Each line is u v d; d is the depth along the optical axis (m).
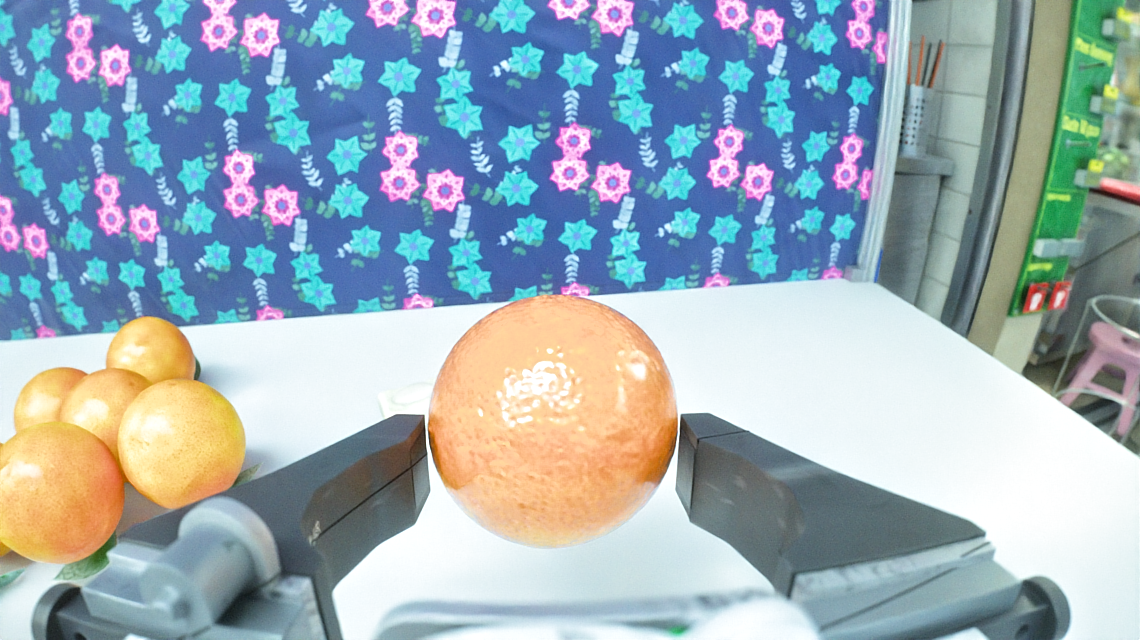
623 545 0.256
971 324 0.865
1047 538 0.217
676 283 0.573
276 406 0.367
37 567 0.197
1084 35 0.544
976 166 0.803
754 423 0.350
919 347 0.440
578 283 0.554
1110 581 0.180
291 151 0.446
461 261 0.522
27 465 0.164
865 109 0.521
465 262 0.523
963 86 0.800
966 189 0.841
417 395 0.345
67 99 0.370
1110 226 1.296
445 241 0.510
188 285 0.477
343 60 0.421
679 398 0.382
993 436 0.310
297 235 0.480
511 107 0.467
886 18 0.477
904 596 0.062
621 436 0.119
